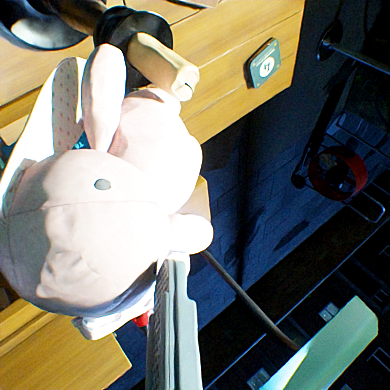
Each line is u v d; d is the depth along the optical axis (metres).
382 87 3.192
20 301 0.544
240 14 0.653
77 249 0.143
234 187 3.379
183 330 0.144
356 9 2.657
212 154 1.866
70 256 0.143
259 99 0.894
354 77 3.491
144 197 0.176
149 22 0.283
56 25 0.450
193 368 0.133
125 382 5.661
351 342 0.310
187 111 0.740
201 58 0.664
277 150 3.454
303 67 2.720
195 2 0.549
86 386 0.524
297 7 0.747
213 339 6.702
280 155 3.588
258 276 6.922
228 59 0.716
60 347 0.564
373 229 7.658
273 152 3.423
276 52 0.781
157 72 0.266
